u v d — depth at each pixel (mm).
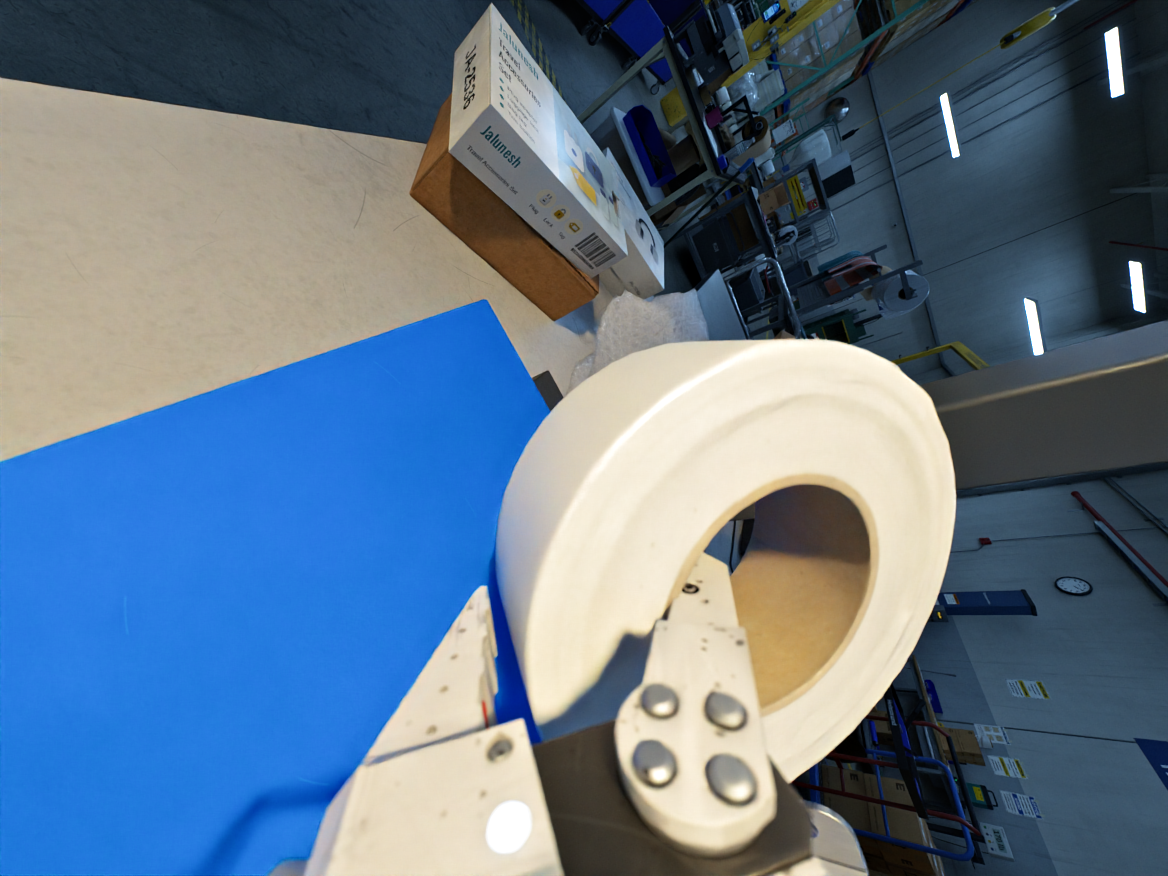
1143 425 196
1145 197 9496
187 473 136
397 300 293
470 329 263
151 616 121
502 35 297
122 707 113
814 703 136
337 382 185
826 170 4607
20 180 162
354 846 52
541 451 122
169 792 115
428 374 227
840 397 107
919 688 5169
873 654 142
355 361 194
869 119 10760
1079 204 9960
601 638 99
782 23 5322
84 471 118
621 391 110
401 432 204
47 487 112
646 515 96
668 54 2235
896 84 10269
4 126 163
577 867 51
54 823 100
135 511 124
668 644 75
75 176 175
